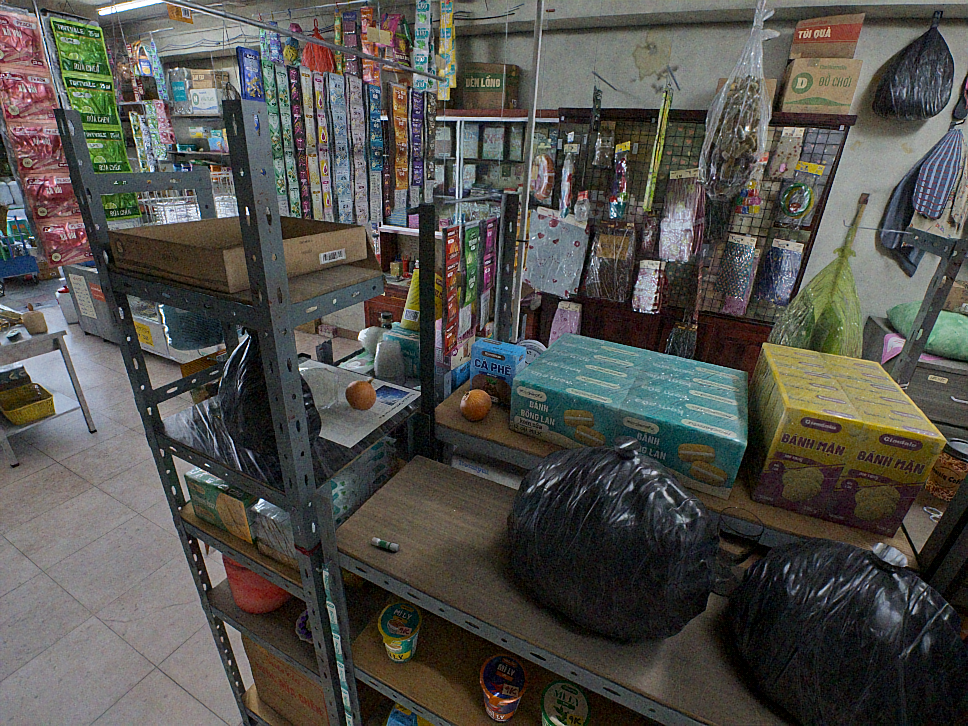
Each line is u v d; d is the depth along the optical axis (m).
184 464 2.814
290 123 1.326
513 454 1.027
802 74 2.250
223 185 4.864
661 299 2.744
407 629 0.965
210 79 4.154
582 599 0.658
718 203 2.553
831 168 2.301
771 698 0.597
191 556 1.184
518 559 0.738
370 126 1.611
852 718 0.524
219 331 1.225
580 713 0.828
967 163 2.225
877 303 2.723
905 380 1.011
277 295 0.739
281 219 1.091
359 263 1.101
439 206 3.800
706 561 0.657
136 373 0.957
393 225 3.857
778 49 2.509
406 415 1.137
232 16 1.096
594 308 3.130
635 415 0.914
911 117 2.223
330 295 0.800
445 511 0.948
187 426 1.045
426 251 0.935
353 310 4.663
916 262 2.533
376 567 0.816
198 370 1.209
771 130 2.348
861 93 2.417
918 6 2.060
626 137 2.672
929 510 0.870
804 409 0.787
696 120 2.497
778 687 0.581
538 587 0.717
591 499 0.657
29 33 0.775
